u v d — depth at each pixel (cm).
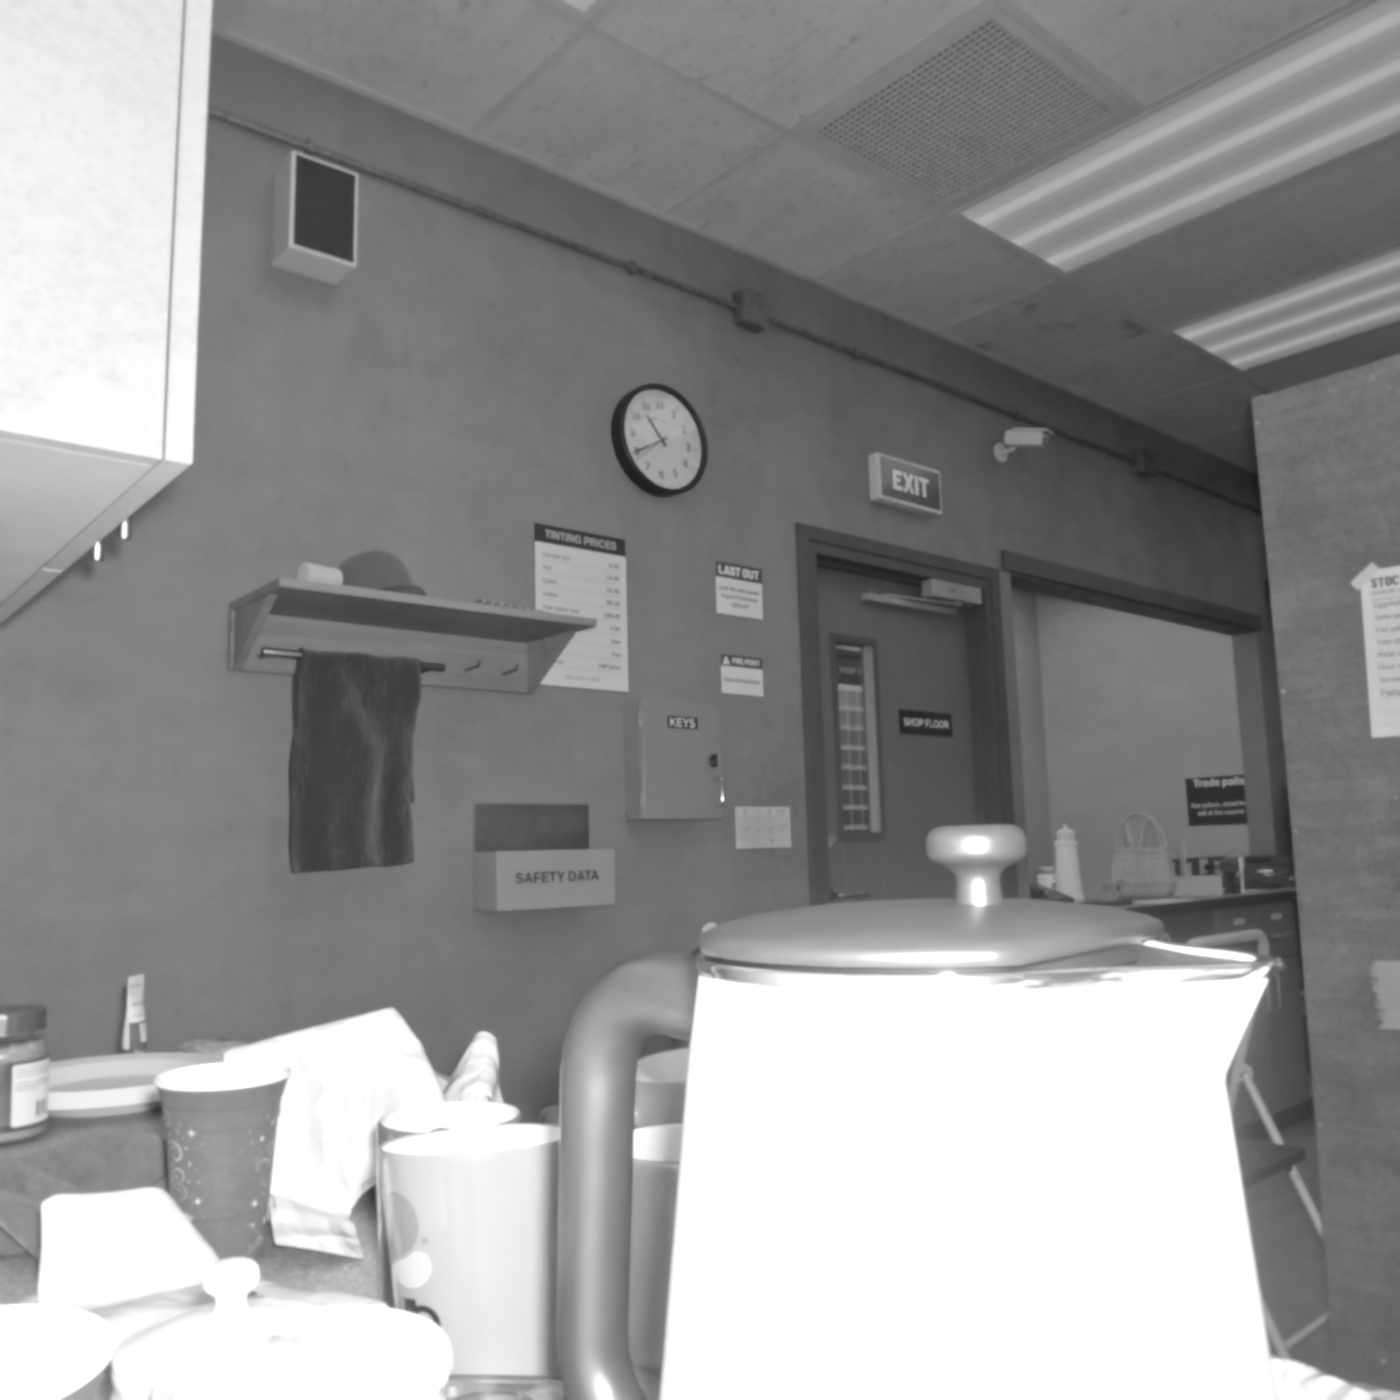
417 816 256.3
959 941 23.7
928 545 387.7
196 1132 67.7
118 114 76.3
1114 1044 23.3
